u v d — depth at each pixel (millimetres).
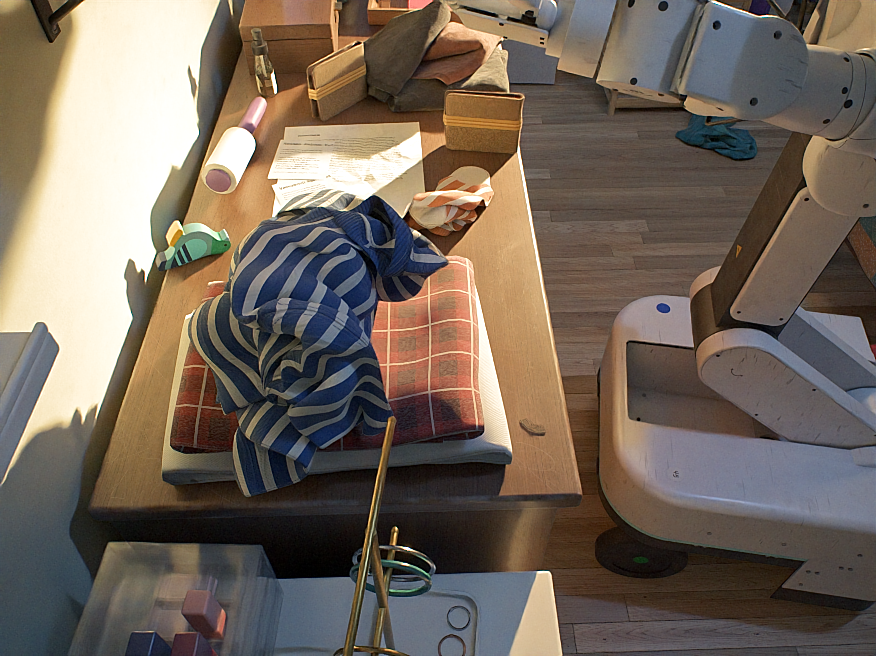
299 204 745
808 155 846
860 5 843
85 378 709
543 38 606
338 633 681
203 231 850
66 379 672
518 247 896
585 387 1810
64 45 682
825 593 1343
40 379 406
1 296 572
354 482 670
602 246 2175
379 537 739
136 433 705
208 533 718
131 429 708
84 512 702
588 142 2556
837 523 1164
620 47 588
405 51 1101
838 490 1198
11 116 591
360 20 1323
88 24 732
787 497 1188
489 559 793
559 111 2696
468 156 1029
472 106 985
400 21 1181
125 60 822
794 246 992
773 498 1187
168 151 954
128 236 820
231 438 641
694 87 568
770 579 1475
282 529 717
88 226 723
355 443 643
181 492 662
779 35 568
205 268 867
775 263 1020
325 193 761
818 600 1378
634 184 2389
